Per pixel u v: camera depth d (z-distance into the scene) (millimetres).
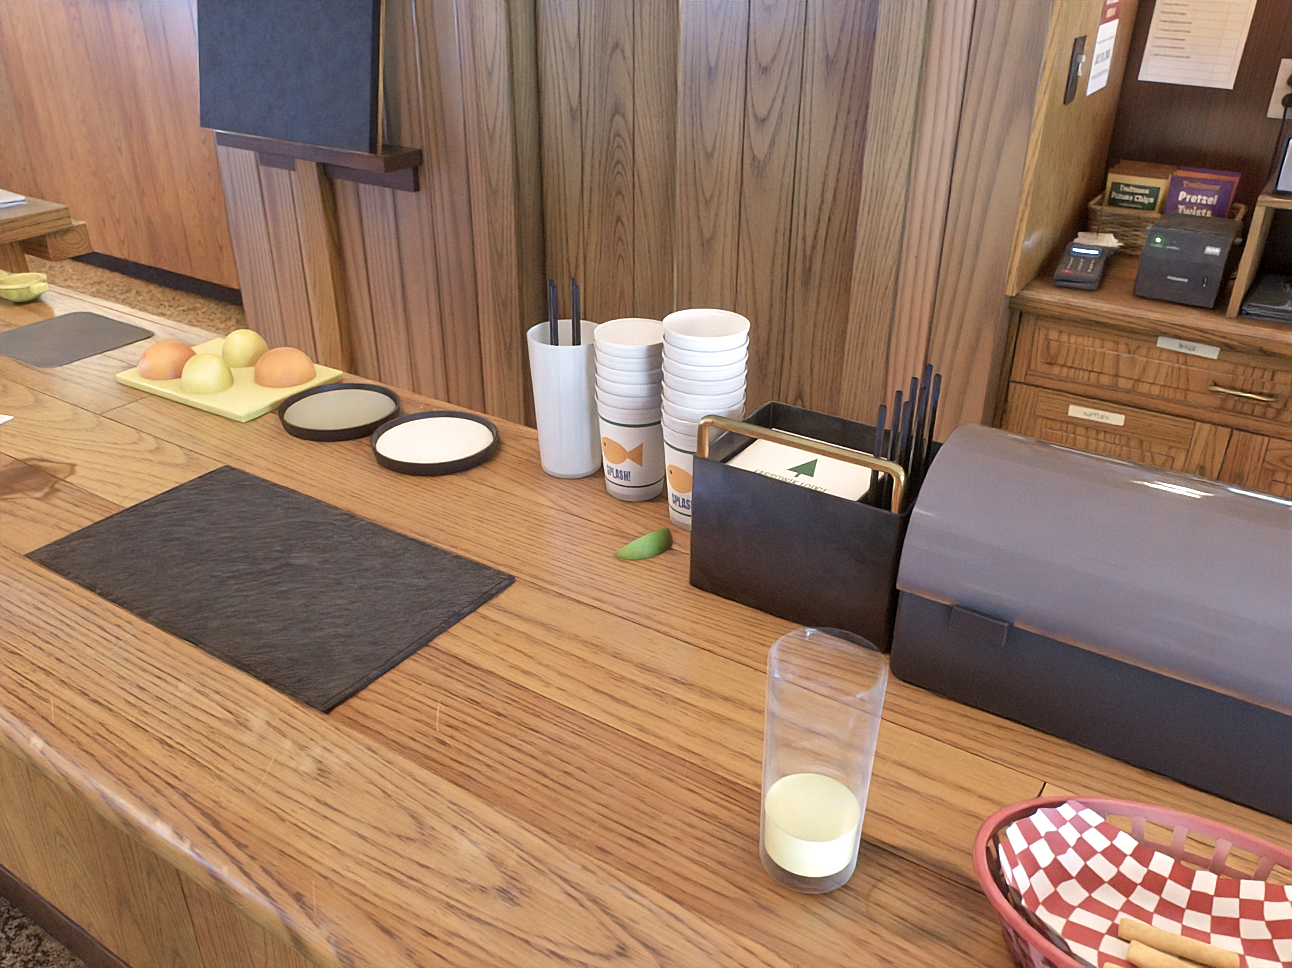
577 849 642
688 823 695
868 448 948
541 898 627
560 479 1122
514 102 2518
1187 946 598
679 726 779
